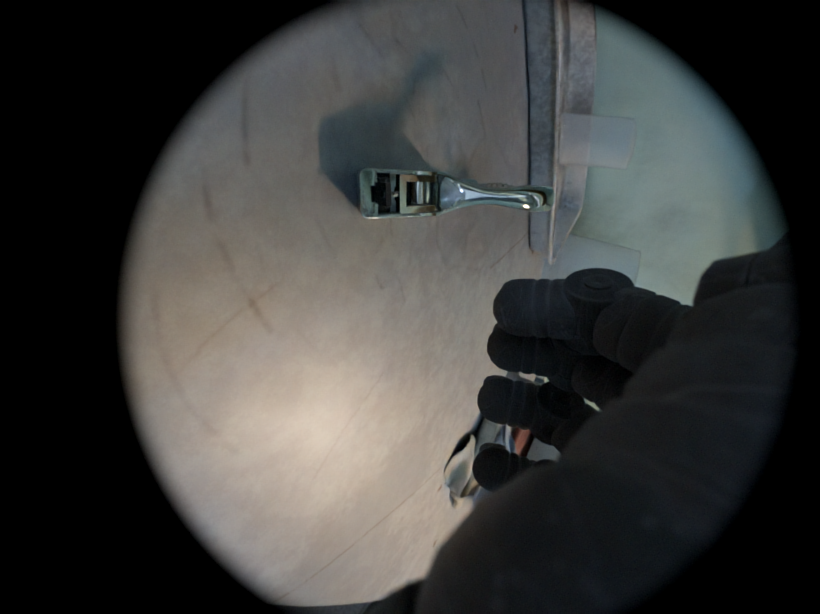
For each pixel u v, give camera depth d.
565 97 0.406
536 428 0.084
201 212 0.098
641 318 0.051
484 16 0.200
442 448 0.377
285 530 0.175
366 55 0.134
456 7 0.172
